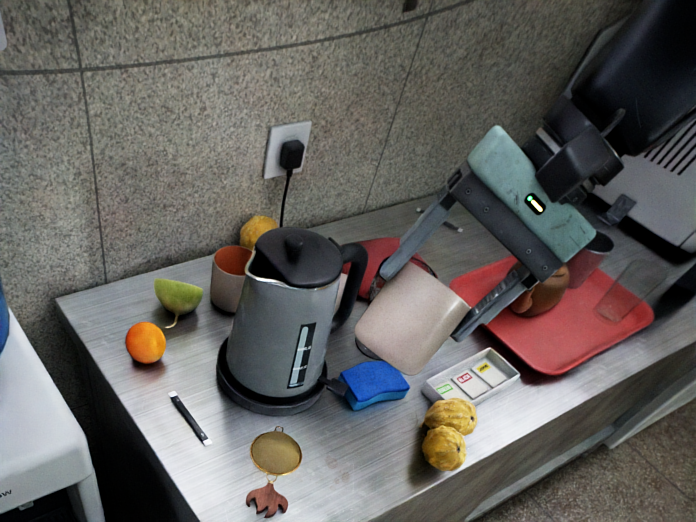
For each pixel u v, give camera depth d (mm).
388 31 876
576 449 1860
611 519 1985
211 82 776
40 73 665
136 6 672
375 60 898
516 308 987
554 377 973
